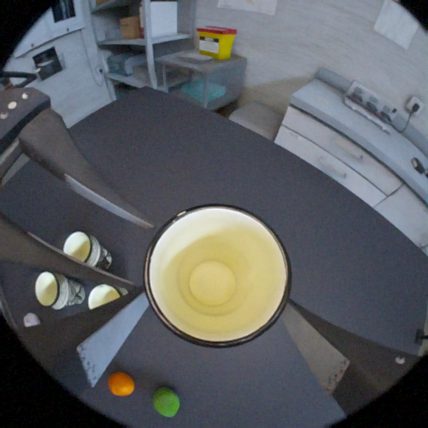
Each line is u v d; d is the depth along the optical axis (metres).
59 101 1.218
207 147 0.612
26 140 0.055
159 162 0.548
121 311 0.051
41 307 0.231
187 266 0.144
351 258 0.434
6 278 0.221
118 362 0.222
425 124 0.552
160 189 0.492
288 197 0.532
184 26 1.040
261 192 0.530
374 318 0.322
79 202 0.425
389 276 0.400
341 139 0.591
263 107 1.187
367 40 0.511
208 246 0.142
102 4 0.692
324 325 0.051
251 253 0.120
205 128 0.675
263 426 0.159
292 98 0.591
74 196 0.433
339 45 0.632
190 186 0.511
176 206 0.468
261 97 1.206
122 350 0.243
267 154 0.631
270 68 0.995
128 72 1.341
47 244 0.055
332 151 0.652
